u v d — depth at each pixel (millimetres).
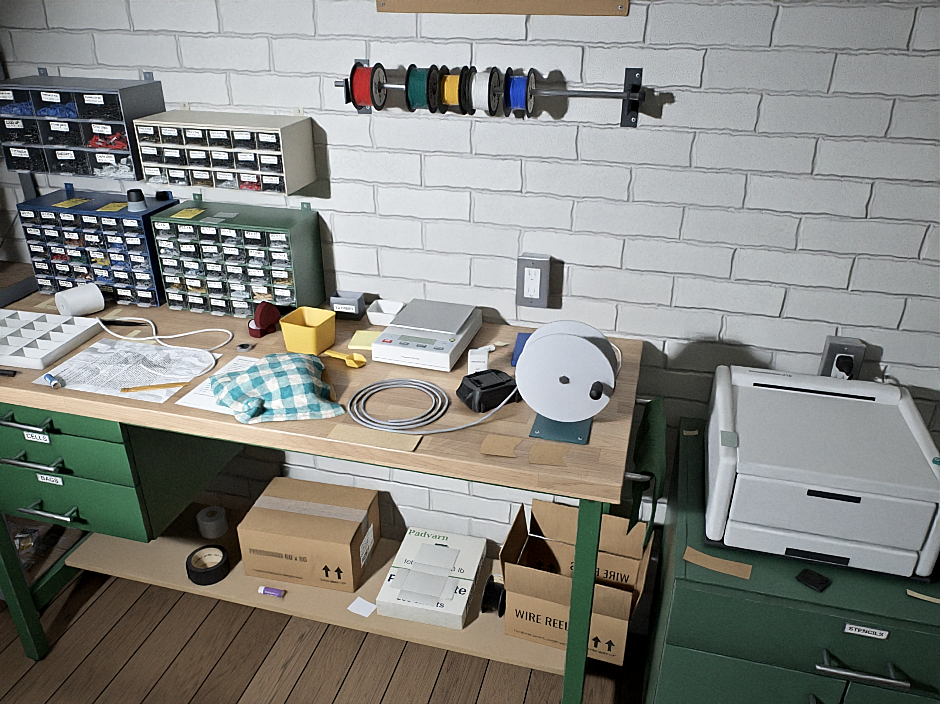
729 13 1358
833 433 1320
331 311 1621
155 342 1643
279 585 1931
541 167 1571
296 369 1399
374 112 1613
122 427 1511
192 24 1633
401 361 1540
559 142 1538
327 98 1626
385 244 1745
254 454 2152
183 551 2043
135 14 1657
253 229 1652
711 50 1391
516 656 1733
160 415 1387
